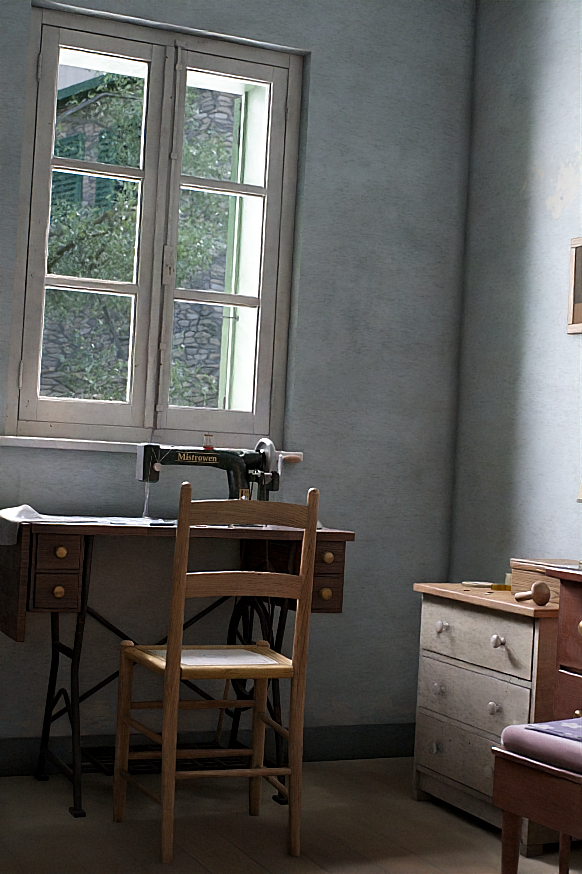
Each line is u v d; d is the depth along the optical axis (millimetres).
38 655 3828
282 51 4199
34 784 3714
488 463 4218
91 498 3893
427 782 3724
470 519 4295
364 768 4133
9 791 3622
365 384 4268
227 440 4135
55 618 3727
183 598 3087
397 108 4313
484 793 3437
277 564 3837
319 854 3200
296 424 4167
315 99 4190
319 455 4201
